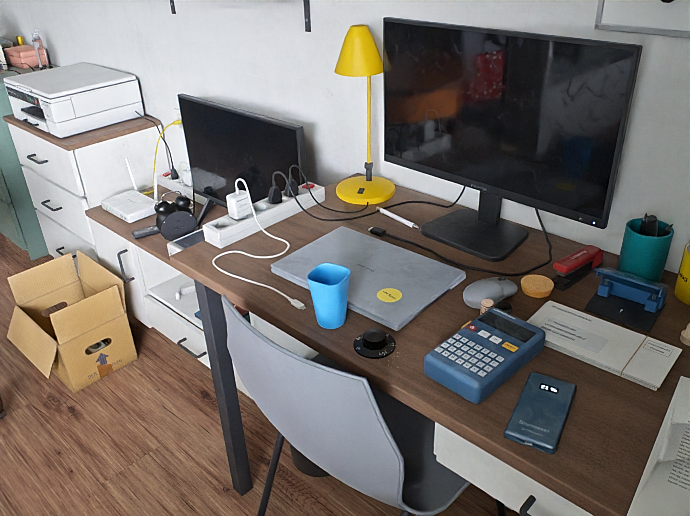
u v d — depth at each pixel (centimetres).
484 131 121.0
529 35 106.8
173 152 236.1
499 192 123.9
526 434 80.8
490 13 123.5
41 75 232.7
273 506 161.7
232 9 178.8
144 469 174.2
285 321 107.8
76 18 248.9
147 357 218.3
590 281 115.2
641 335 98.7
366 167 153.9
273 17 168.1
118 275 217.7
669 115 107.7
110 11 227.9
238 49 184.1
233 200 132.3
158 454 178.8
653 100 108.5
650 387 89.4
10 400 201.4
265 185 175.4
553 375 93.0
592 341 97.9
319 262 121.4
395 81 132.6
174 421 190.2
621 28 106.3
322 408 93.6
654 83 107.3
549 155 112.7
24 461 178.5
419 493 108.2
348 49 132.4
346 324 106.4
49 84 219.5
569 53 102.8
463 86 120.5
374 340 98.5
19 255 288.7
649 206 116.3
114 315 204.6
